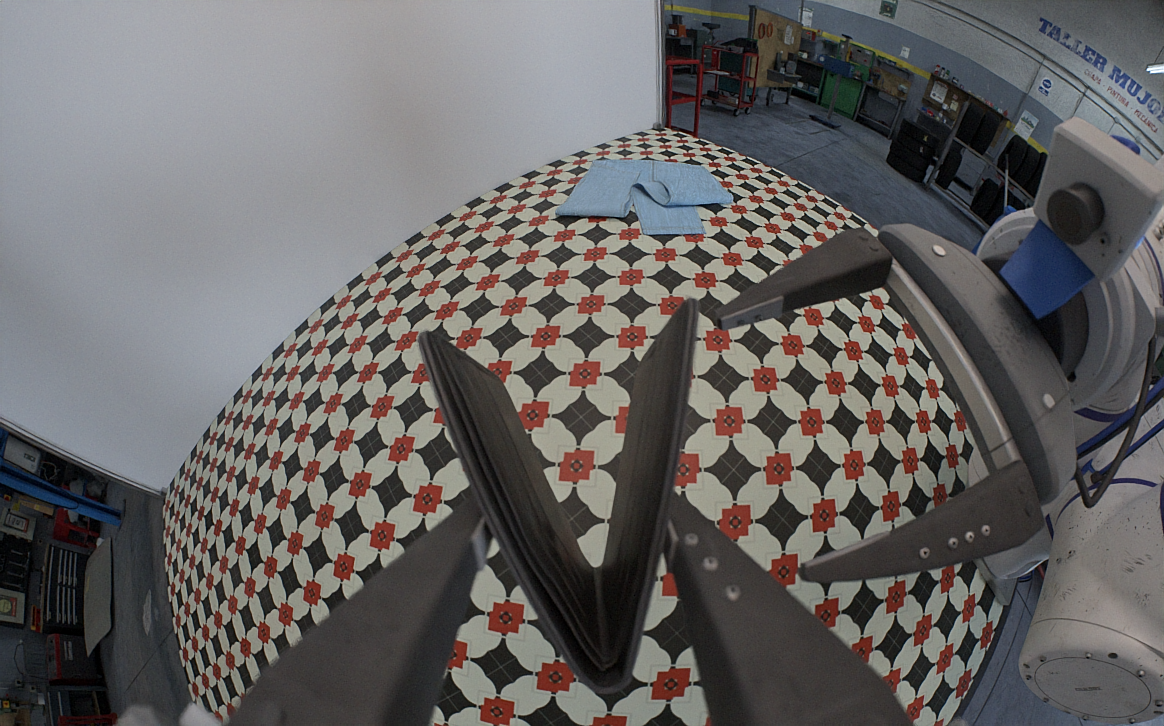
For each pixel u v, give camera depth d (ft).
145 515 3.920
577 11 1.305
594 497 1.081
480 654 0.855
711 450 1.101
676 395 0.240
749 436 1.102
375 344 1.564
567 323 1.442
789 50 7.688
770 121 8.935
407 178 1.706
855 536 0.850
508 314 1.515
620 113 2.279
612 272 1.566
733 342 1.296
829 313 1.310
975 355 0.181
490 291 1.610
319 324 1.761
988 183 3.875
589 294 1.510
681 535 0.223
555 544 0.325
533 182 2.165
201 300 1.117
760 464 1.048
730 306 0.370
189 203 0.752
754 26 6.126
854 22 6.012
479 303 1.579
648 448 0.307
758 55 6.776
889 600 0.694
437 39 1.080
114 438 0.796
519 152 2.083
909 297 0.267
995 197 3.835
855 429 1.035
